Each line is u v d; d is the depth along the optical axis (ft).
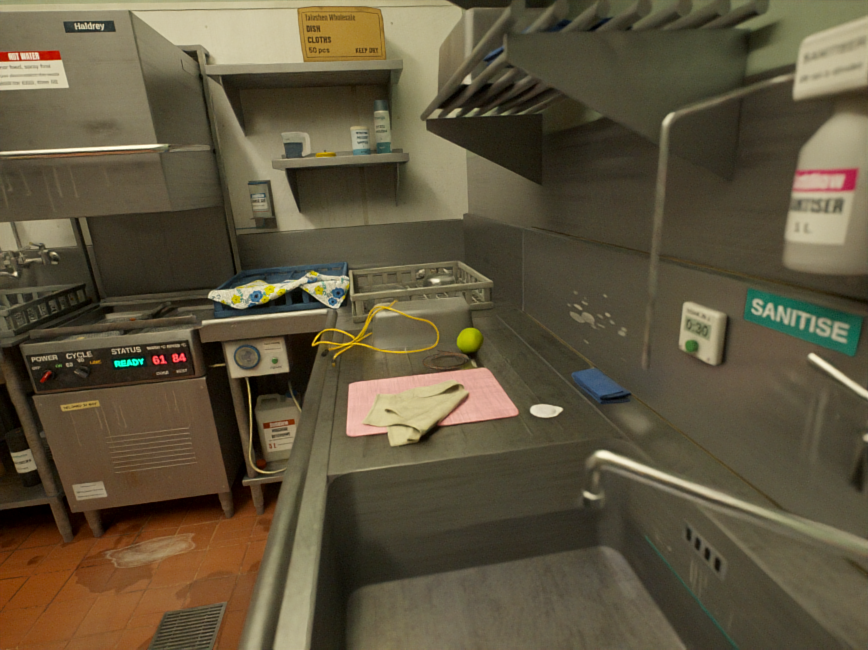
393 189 7.545
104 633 4.774
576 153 3.747
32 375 5.315
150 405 5.649
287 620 1.599
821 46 1.409
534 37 1.900
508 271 5.504
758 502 1.380
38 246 6.695
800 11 1.796
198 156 6.007
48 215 4.851
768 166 2.003
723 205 2.274
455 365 3.708
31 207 4.808
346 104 7.095
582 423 2.773
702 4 2.282
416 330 4.270
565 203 4.041
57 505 5.925
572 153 3.817
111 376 5.445
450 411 2.944
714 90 2.066
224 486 6.088
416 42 6.992
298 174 7.278
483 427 2.797
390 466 2.449
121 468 5.823
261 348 5.645
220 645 4.565
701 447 2.425
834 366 1.501
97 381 5.438
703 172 2.385
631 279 2.939
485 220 6.320
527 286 4.899
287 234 7.414
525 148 4.386
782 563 1.704
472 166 7.216
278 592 1.687
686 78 2.034
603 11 1.770
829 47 1.385
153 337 5.426
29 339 5.454
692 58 2.013
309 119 7.080
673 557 2.234
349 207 7.527
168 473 5.931
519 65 1.922
